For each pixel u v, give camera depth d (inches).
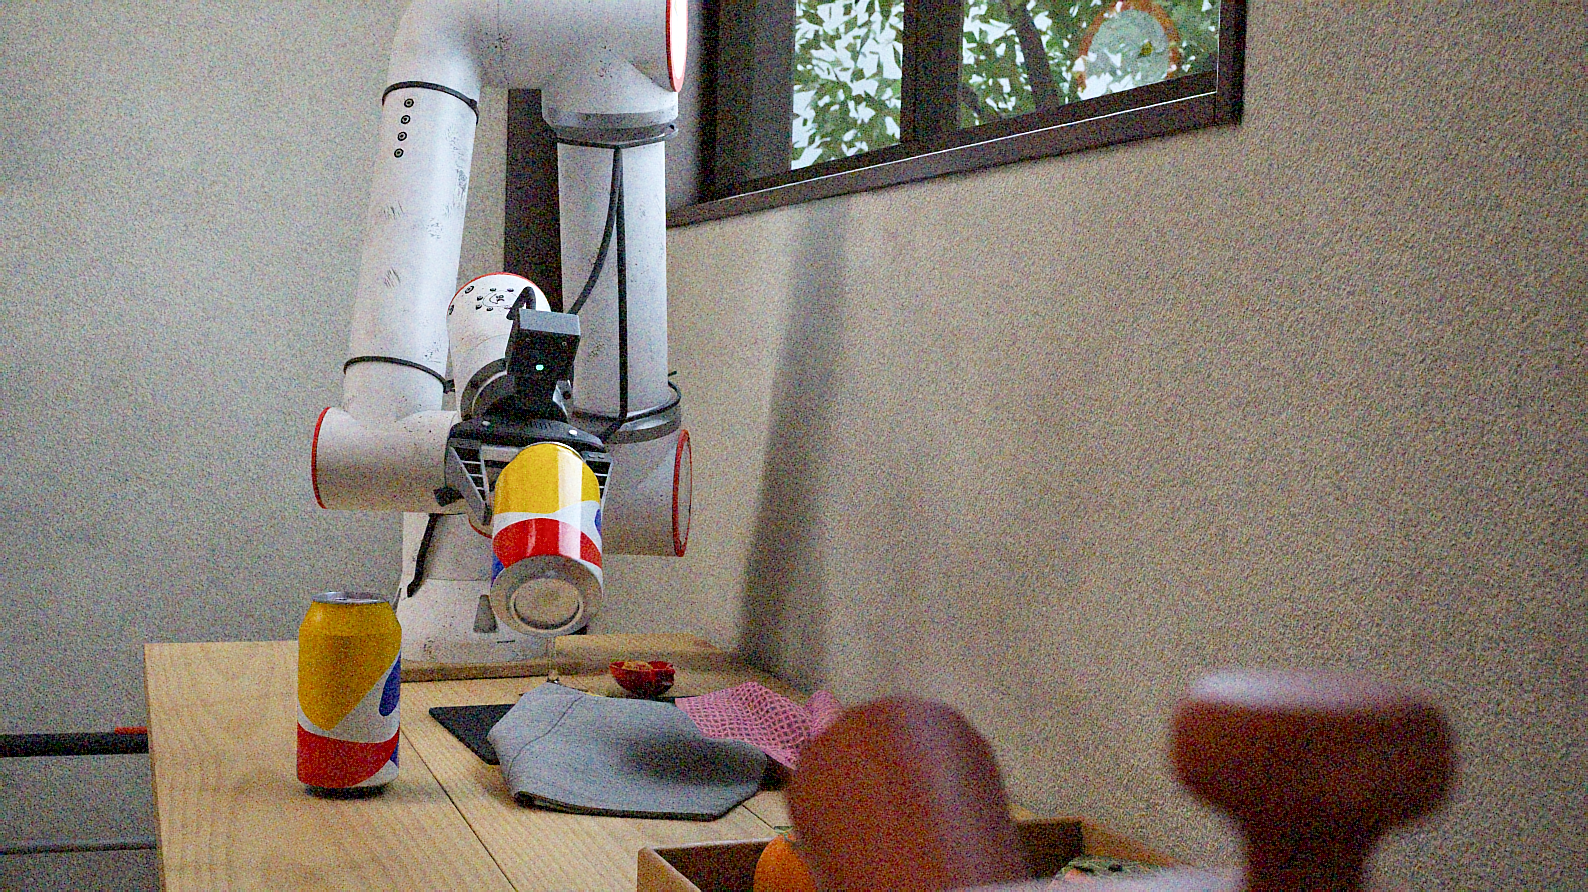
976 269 53.51
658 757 50.24
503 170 97.95
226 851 43.09
